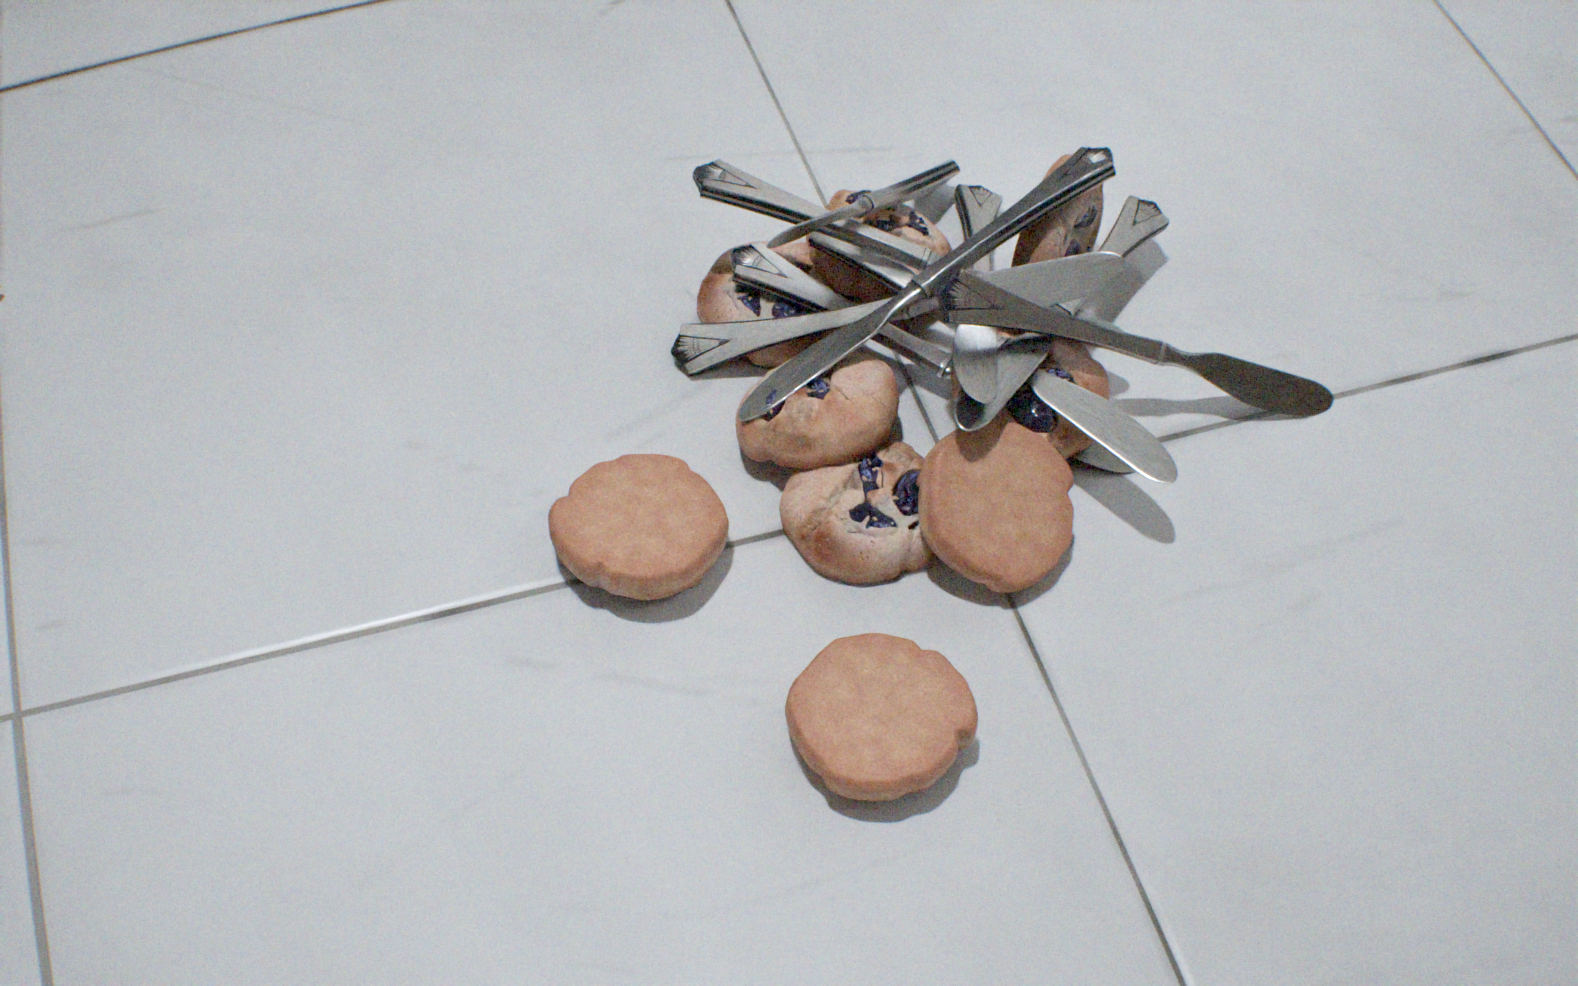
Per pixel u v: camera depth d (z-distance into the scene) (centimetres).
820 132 73.7
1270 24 79.2
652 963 52.3
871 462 61.3
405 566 60.5
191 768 55.6
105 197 70.9
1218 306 68.5
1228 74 76.9
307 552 60.7
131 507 61.7
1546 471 64.1
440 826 54.8
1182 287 69.0
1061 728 57.4
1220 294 68.9
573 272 68.7
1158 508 62.7
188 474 62.6
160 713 56.8
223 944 52.1
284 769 55.8
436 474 62.8
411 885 53.6
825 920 53.3
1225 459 64.0
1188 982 52.2
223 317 67.0
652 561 58.1
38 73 75.8
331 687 57.6
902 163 72.7
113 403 64.4
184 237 69.6
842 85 75.5
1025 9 79.0
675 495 60.1
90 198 70.9
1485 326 68.4
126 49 76.7
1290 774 56.5
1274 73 77.1
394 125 73.5
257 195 71.0
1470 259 70.6
